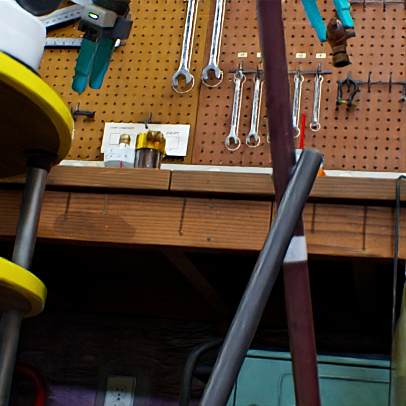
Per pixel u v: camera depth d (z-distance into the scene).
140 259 1.988
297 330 0.789
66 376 2.174
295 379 0.792
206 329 2.131
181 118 2.310
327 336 2.072
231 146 2.259
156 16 2.420
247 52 2.332
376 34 2.277
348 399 1.448
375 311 1.815
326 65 2.277
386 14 2.289
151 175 1.492
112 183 1.501
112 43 1.621
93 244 1.523
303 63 2.291
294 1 2.352
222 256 1.854
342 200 1.428
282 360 1.489
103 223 1.506
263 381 1.483
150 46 2.395
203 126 2.291
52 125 1.142
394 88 2.222
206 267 1.706
